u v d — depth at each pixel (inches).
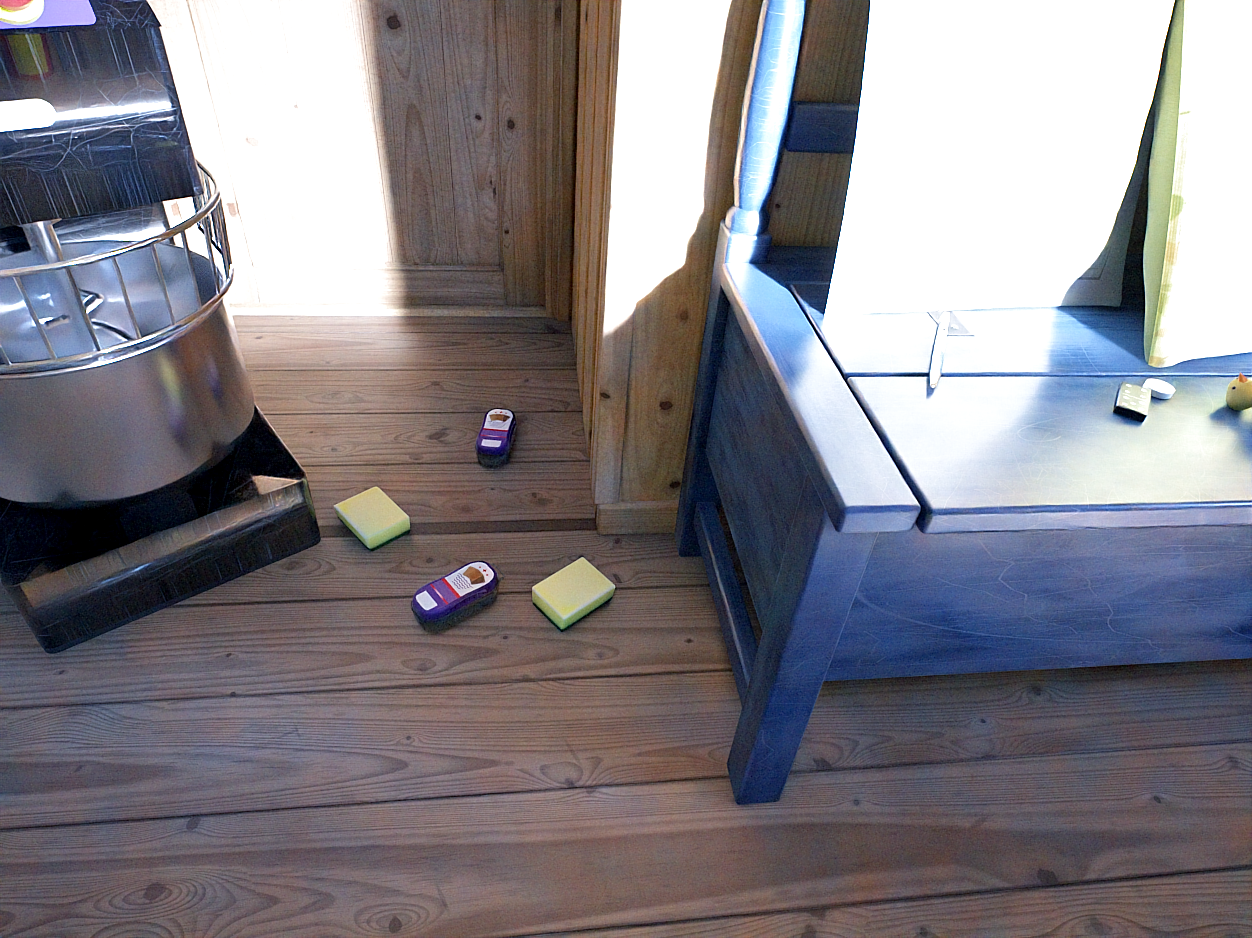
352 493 46.54
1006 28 24.70
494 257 62.31
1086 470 23.06
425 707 35.63
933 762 35.23
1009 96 25.32
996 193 26.76
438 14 51.22
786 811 32.91
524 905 29.36
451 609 38.40
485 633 39.12
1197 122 26.34
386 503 44.25
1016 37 24.75
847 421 24.21
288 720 34.68
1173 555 26.36
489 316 64.48
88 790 31.67
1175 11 26.45
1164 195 27.69
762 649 28.79
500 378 57.35
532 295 64.14
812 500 23.55
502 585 41.67
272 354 57.83
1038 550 25.41
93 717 34.18
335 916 28.65
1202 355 27.98
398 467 48.69
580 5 51.38
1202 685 39.61
